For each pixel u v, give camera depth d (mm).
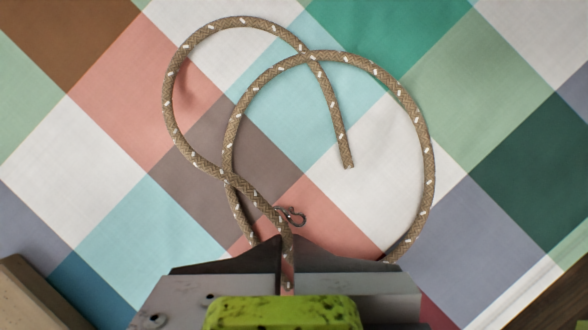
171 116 160
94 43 174
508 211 173
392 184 174
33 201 181
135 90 175
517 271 175
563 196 171
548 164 171
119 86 175
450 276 176
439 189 173
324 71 171
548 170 171
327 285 97
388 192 174
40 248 183
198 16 172
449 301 177
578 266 1017
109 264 182
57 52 175
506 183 172
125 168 178
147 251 181
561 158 170
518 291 175
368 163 174
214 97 174
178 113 175
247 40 172
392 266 110
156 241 180
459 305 177
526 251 174
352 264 112
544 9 166
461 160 172
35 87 177
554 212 172
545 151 170
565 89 168
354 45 170
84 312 185
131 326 82
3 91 178
